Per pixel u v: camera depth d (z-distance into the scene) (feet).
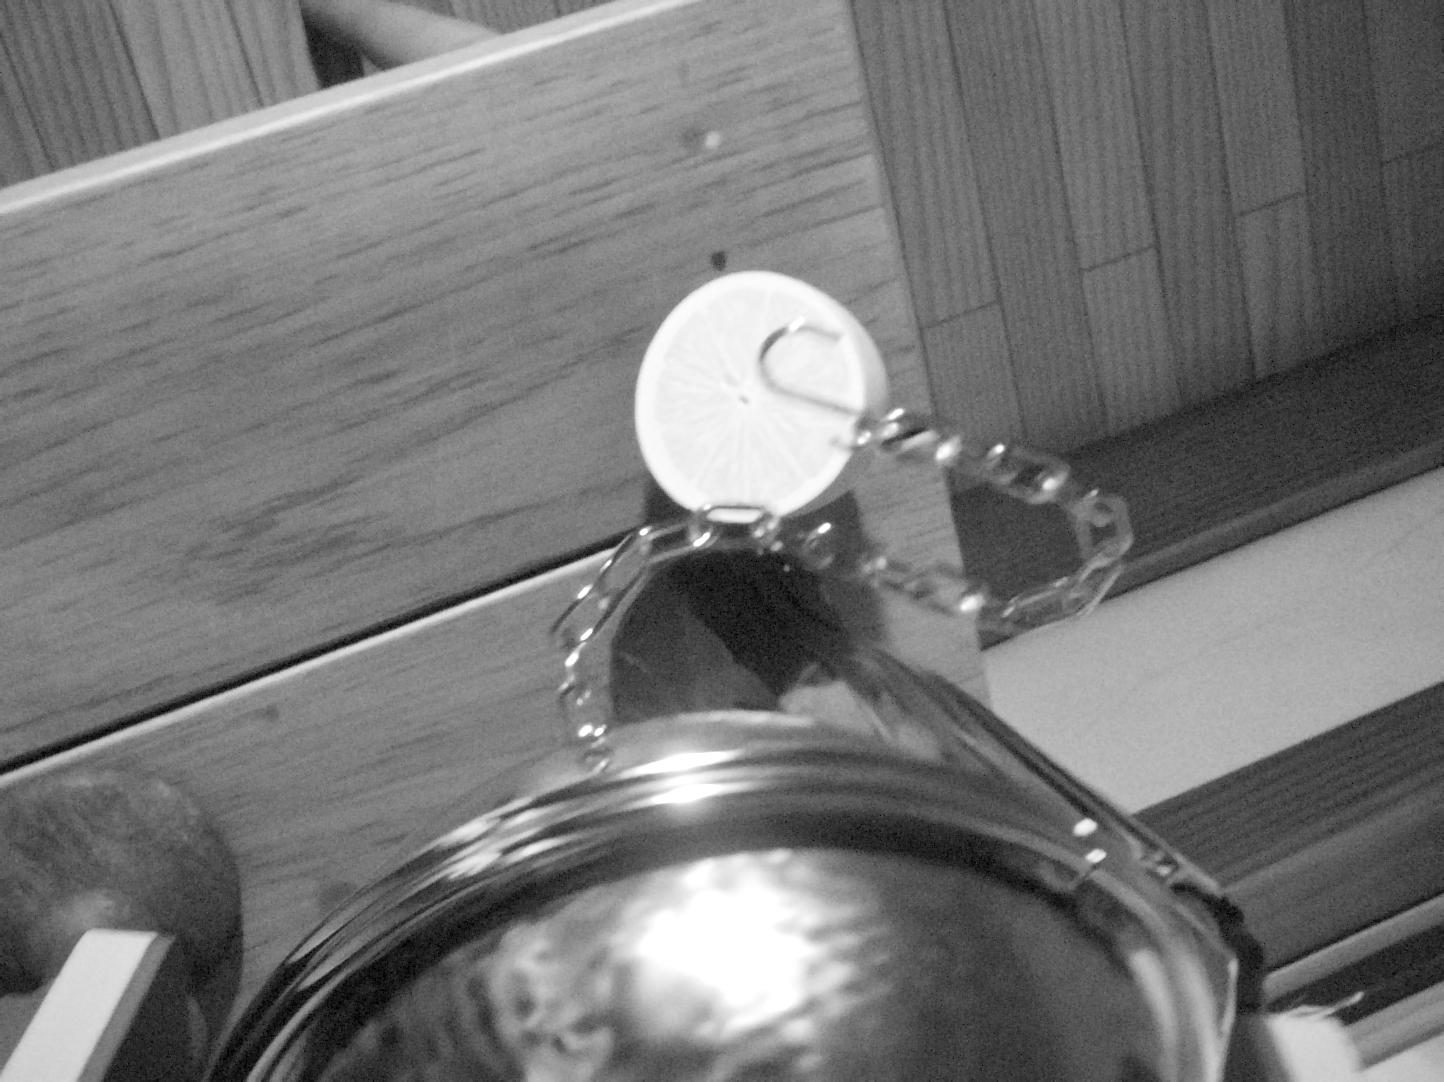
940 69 3.899
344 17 3.025
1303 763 3.046
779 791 0.461
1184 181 4.161
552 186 1.617
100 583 1.597
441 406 1.645
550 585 1.730
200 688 1.654
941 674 1.895
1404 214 4.372
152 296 1.539
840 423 1.559
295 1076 0.485
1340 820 2.713
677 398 1.631
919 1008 0.442
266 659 1.665
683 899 0.453
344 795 1.728
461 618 1.712
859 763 0.474
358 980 0.478
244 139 1.526
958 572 0.570
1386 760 3.002
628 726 0.529
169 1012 0.484
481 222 1.607
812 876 0.459
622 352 1.683
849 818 0.478
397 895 0.465
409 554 1.677
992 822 0.477
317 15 3.237
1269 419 4.174
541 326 1.652
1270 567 3.726
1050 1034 0.455
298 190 1.551
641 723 0.530
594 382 1.683
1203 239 4.222
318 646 1.677
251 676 1.682
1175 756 3.239
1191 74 4.086
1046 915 0.484
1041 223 4.081
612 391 1.691
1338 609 3.532
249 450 1.603
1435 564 3.592
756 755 0.469
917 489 1.821
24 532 1.564
